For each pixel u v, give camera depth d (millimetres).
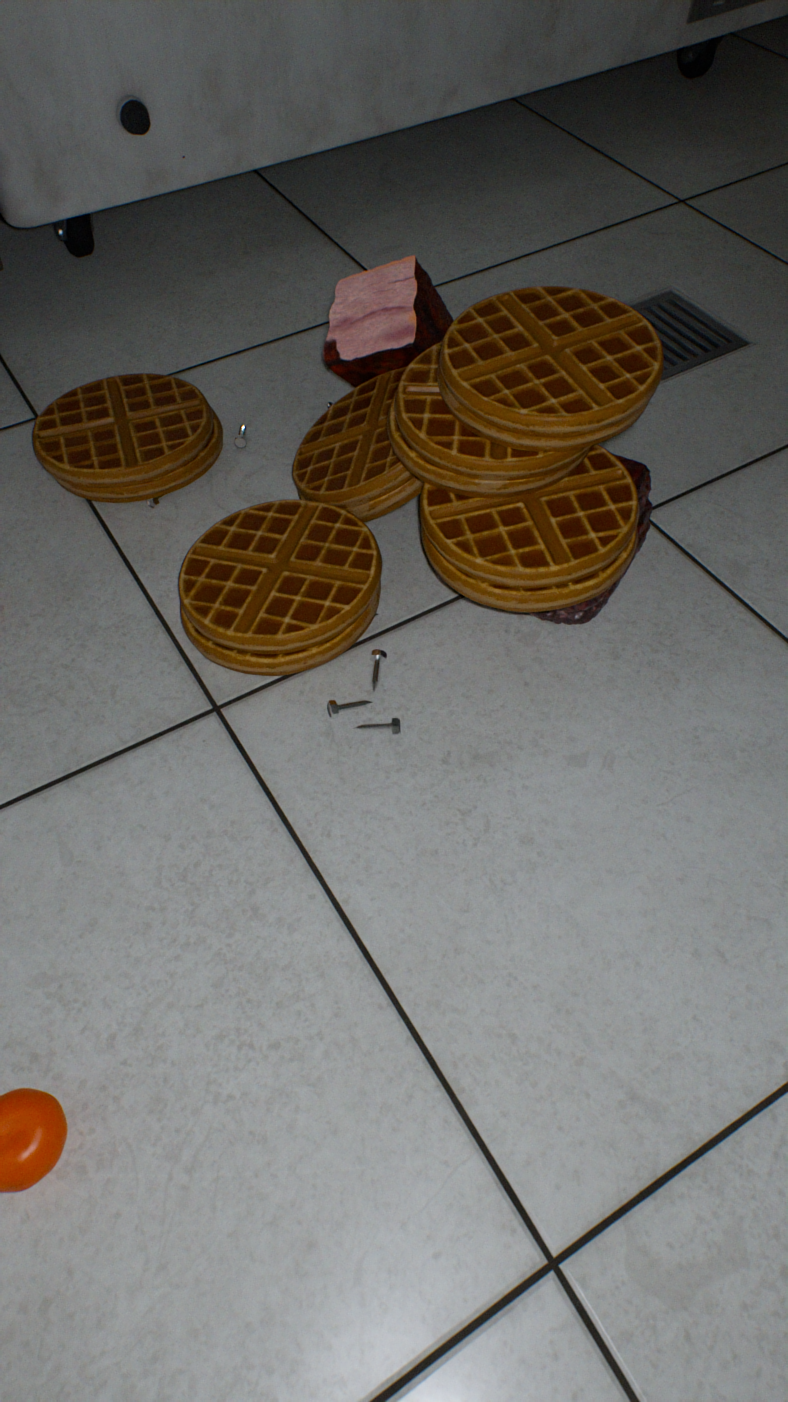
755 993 623
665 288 1158
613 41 1297
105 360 1071
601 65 1311
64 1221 545
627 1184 555
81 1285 527
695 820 703
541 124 1439
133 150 1067
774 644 807
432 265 1195
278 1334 512
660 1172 559
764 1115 578
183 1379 502
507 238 1234
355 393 932
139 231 1249
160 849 690
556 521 742
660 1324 515
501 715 763
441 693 777
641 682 783
